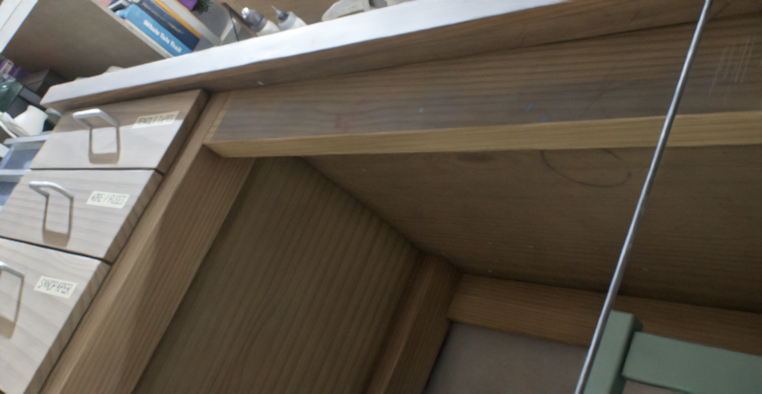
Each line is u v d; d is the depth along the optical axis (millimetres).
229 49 994
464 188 1019
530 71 649
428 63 759
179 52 2654
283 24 2217
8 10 2205
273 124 907
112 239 989
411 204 1160
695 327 1033
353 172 1139
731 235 831
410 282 1335
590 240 1002
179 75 1064
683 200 805
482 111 662
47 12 2690
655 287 1056
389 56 787
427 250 1337
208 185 1025
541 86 630
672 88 537
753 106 485
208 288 1071
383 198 1188
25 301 1072
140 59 2728
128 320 955
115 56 2804
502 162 901
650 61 565
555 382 1184
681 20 564
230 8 2548
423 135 712
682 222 851
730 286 951
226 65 970
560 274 1167
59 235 1124
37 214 1242
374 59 806
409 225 1254
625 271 1049
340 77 862
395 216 1242
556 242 1057
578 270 1120
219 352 1086
